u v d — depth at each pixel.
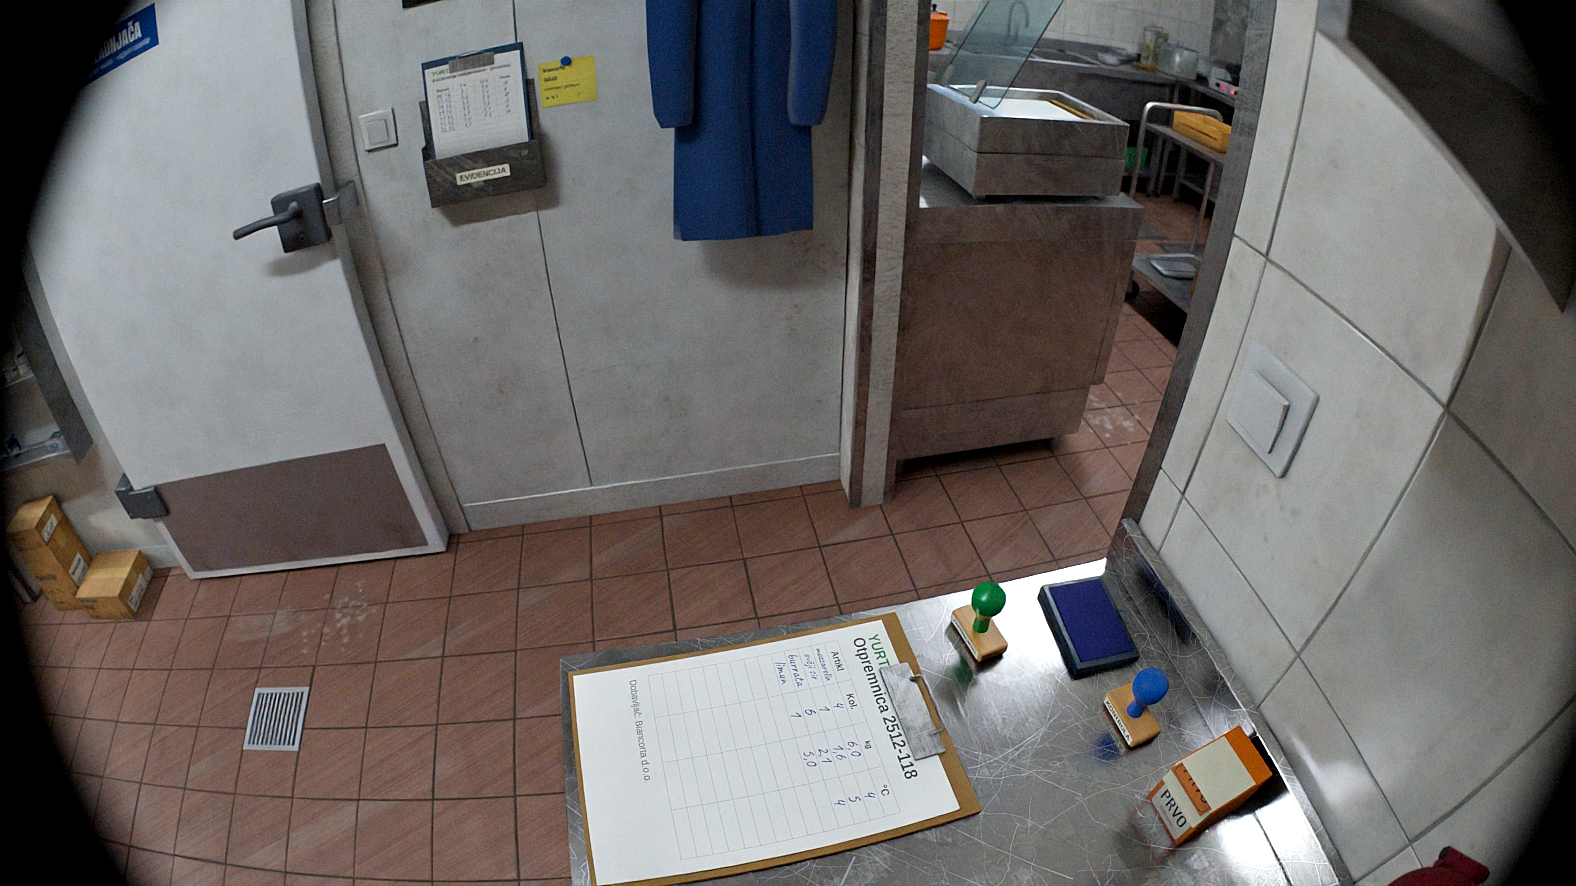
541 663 1.648
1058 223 1.746
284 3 0.935
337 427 1.565
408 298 1.519
